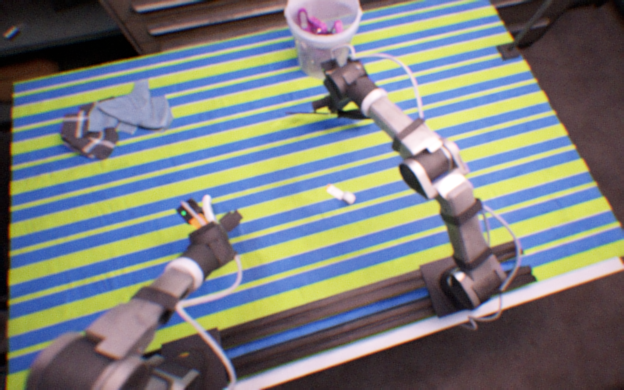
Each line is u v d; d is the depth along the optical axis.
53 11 1.403
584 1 2.139
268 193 0.863
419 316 0.737
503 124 0.951
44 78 0.959
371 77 0.991
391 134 0.572
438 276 0.757
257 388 0.720
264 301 0.776
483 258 0.583
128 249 0.807
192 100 0.949
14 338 0.736
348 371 1.500
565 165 0.913
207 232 0.534
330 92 0.664
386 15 1.072
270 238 0.825
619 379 1.519
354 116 0.847
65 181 0.859
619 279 1.668
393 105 0.585
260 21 1.327
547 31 2.187
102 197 0.848
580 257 0.830
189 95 0.954
